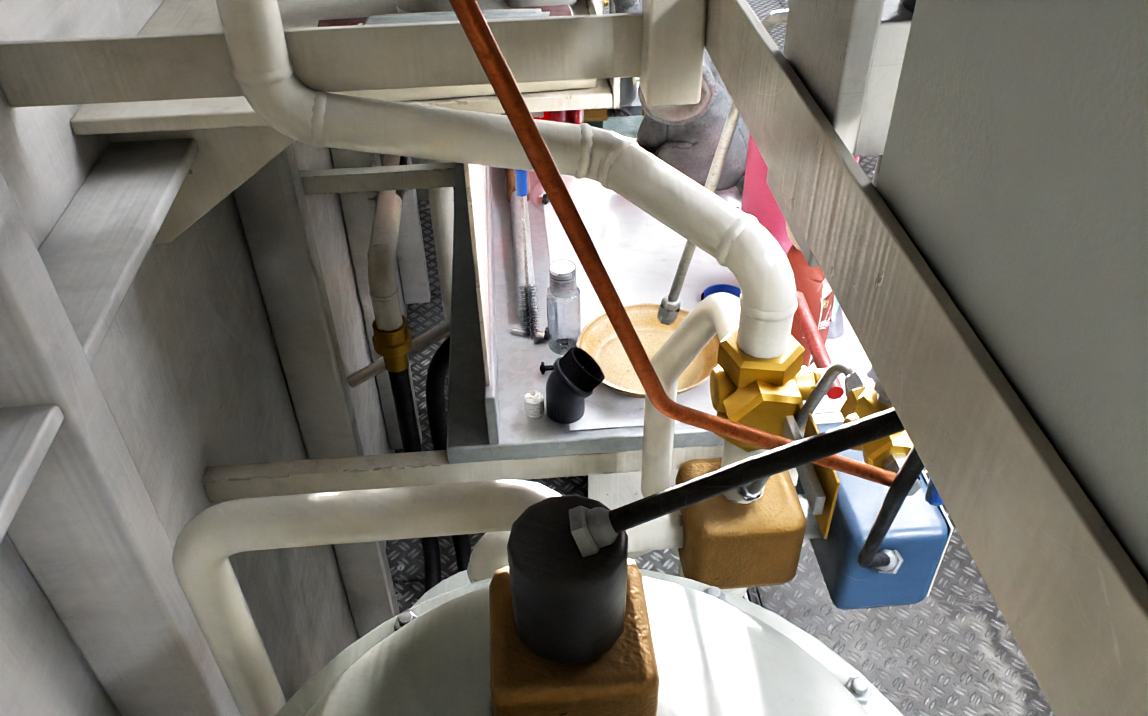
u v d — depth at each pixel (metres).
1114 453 0.205
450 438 0.869
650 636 0.394
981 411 0.250
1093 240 0.207
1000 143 0.244
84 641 0.602
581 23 0.569
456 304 1.036
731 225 0.564
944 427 0.273
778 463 0.339
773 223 0.972
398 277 2.379
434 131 0.585
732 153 1.165
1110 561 0.199
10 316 0.439
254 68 0.548
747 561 0.688
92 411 0.505
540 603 0.354
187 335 0.850
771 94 0.429
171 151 0.695
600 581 0.347
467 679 0.423
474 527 0.468
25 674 0.547
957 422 0.265
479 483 0.475
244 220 1.031
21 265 0.442
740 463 0.344
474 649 0.442
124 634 0.601
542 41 0.574
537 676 0.375
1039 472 0.224
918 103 0.291
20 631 0.545
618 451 0.881
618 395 0.911
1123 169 0.196
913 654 1.676
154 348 0.772
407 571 1.839
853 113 0.366
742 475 0.342
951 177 0.272
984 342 0.259
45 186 0.609
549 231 1.151
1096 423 0.211
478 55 0.311
